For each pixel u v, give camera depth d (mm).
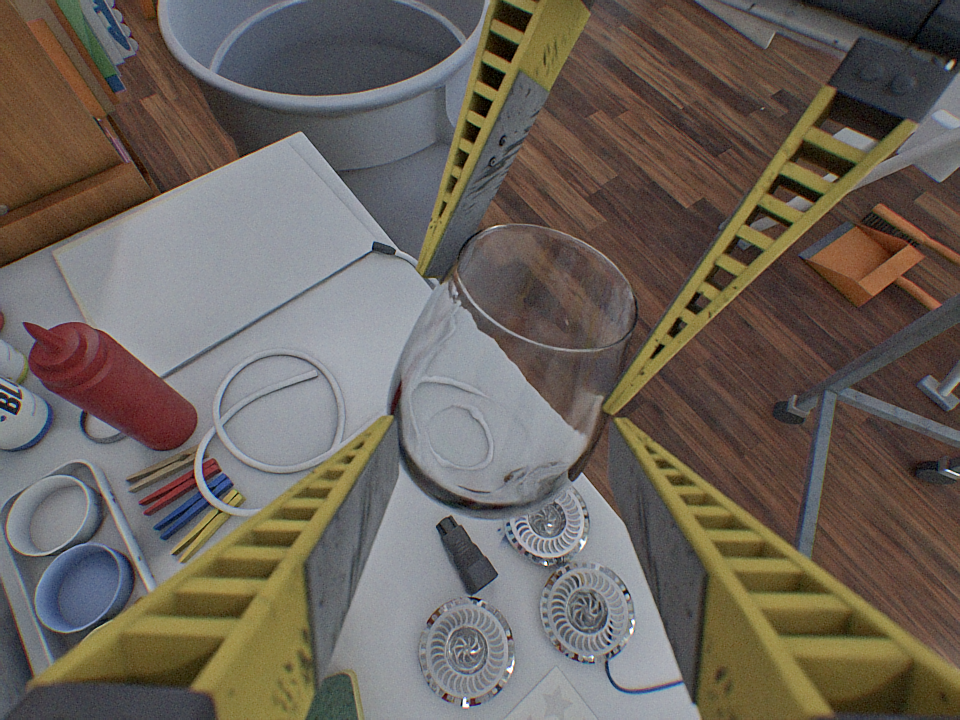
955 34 119
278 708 79
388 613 474
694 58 1954
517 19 184
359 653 460
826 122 1827
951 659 1111
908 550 1207
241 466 527
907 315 1488
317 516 102
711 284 157
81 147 607
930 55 129
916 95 124
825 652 67
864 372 1062
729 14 2031
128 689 62
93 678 68
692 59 1951
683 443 1301
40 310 596
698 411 1339
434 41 1167
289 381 562
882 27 132
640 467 126
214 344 580
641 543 123
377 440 142
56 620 447
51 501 499
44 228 624
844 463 1292
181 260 622
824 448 1095
